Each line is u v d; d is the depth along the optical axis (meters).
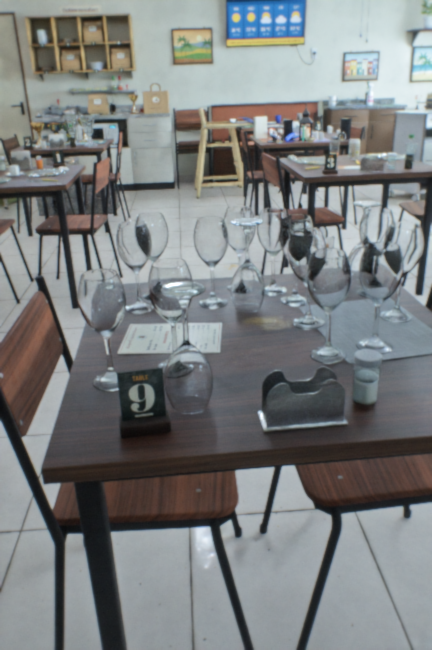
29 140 4.786
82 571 1.586
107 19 6.717
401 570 1.553
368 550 1.622
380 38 7.001
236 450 0.841
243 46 6.858
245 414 0.930
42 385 1.193
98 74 6.947
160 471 0.838
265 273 3.926
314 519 1.742
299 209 3.683
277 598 1.483
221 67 7.009
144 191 6.975
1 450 2.125
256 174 5.053
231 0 6.601
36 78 6.918
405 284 3.632
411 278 3.733
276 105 7.190
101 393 1.008
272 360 1.104
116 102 7.088
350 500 1.168
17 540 1.703
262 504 1.811
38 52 6.807
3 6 6.592
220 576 1.555
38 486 1.056
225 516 1.156
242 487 1.889
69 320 3.266
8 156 4.947
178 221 5.446
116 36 6.795
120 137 5.074
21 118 7.087
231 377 1.046
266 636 1.384
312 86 7.169
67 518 1.141
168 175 6.927
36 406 1.135
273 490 1.632
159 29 6.796
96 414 0.945
